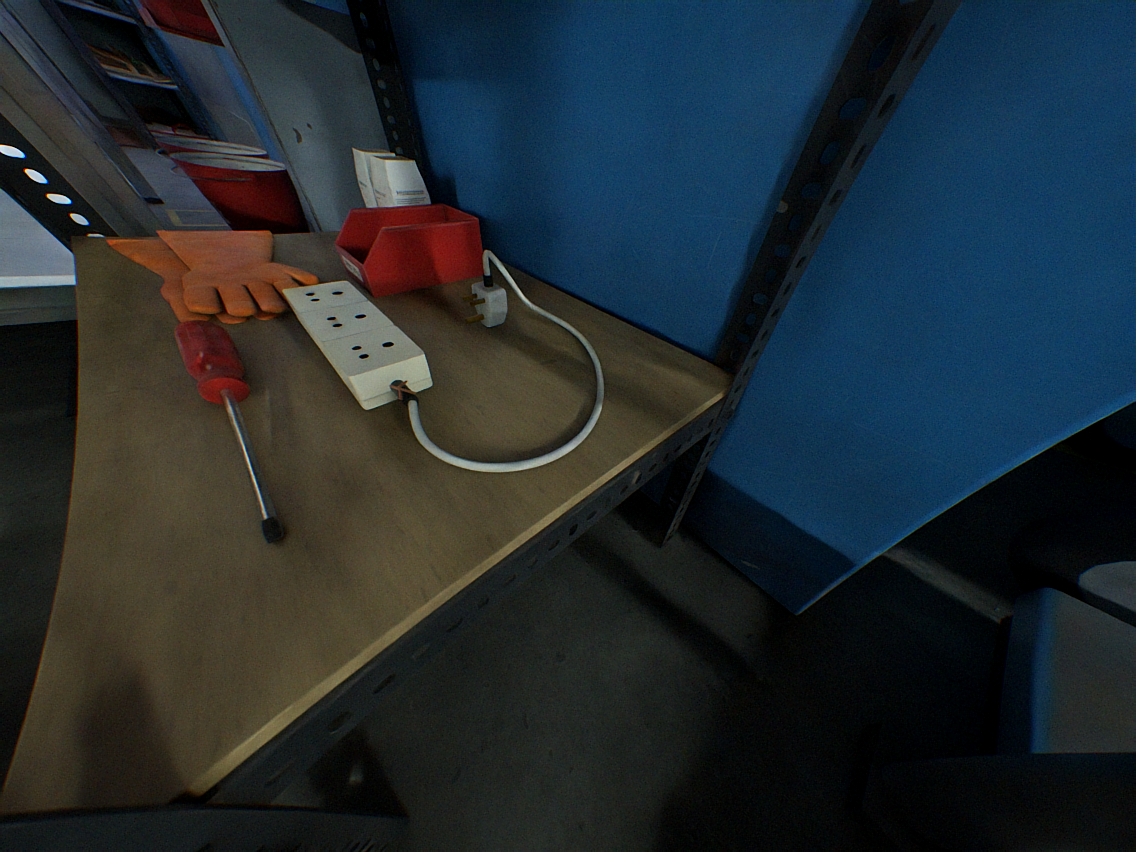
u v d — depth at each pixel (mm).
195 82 2189
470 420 285
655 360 370
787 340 332
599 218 434
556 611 457
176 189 1908
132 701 155
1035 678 379
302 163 622
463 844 326
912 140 240
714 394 328
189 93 2430
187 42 1818
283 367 328
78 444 252
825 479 361
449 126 589
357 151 552
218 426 268
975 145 227
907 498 319
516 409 298
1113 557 439
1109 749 346
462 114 552
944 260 249
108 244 507
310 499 223
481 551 201
